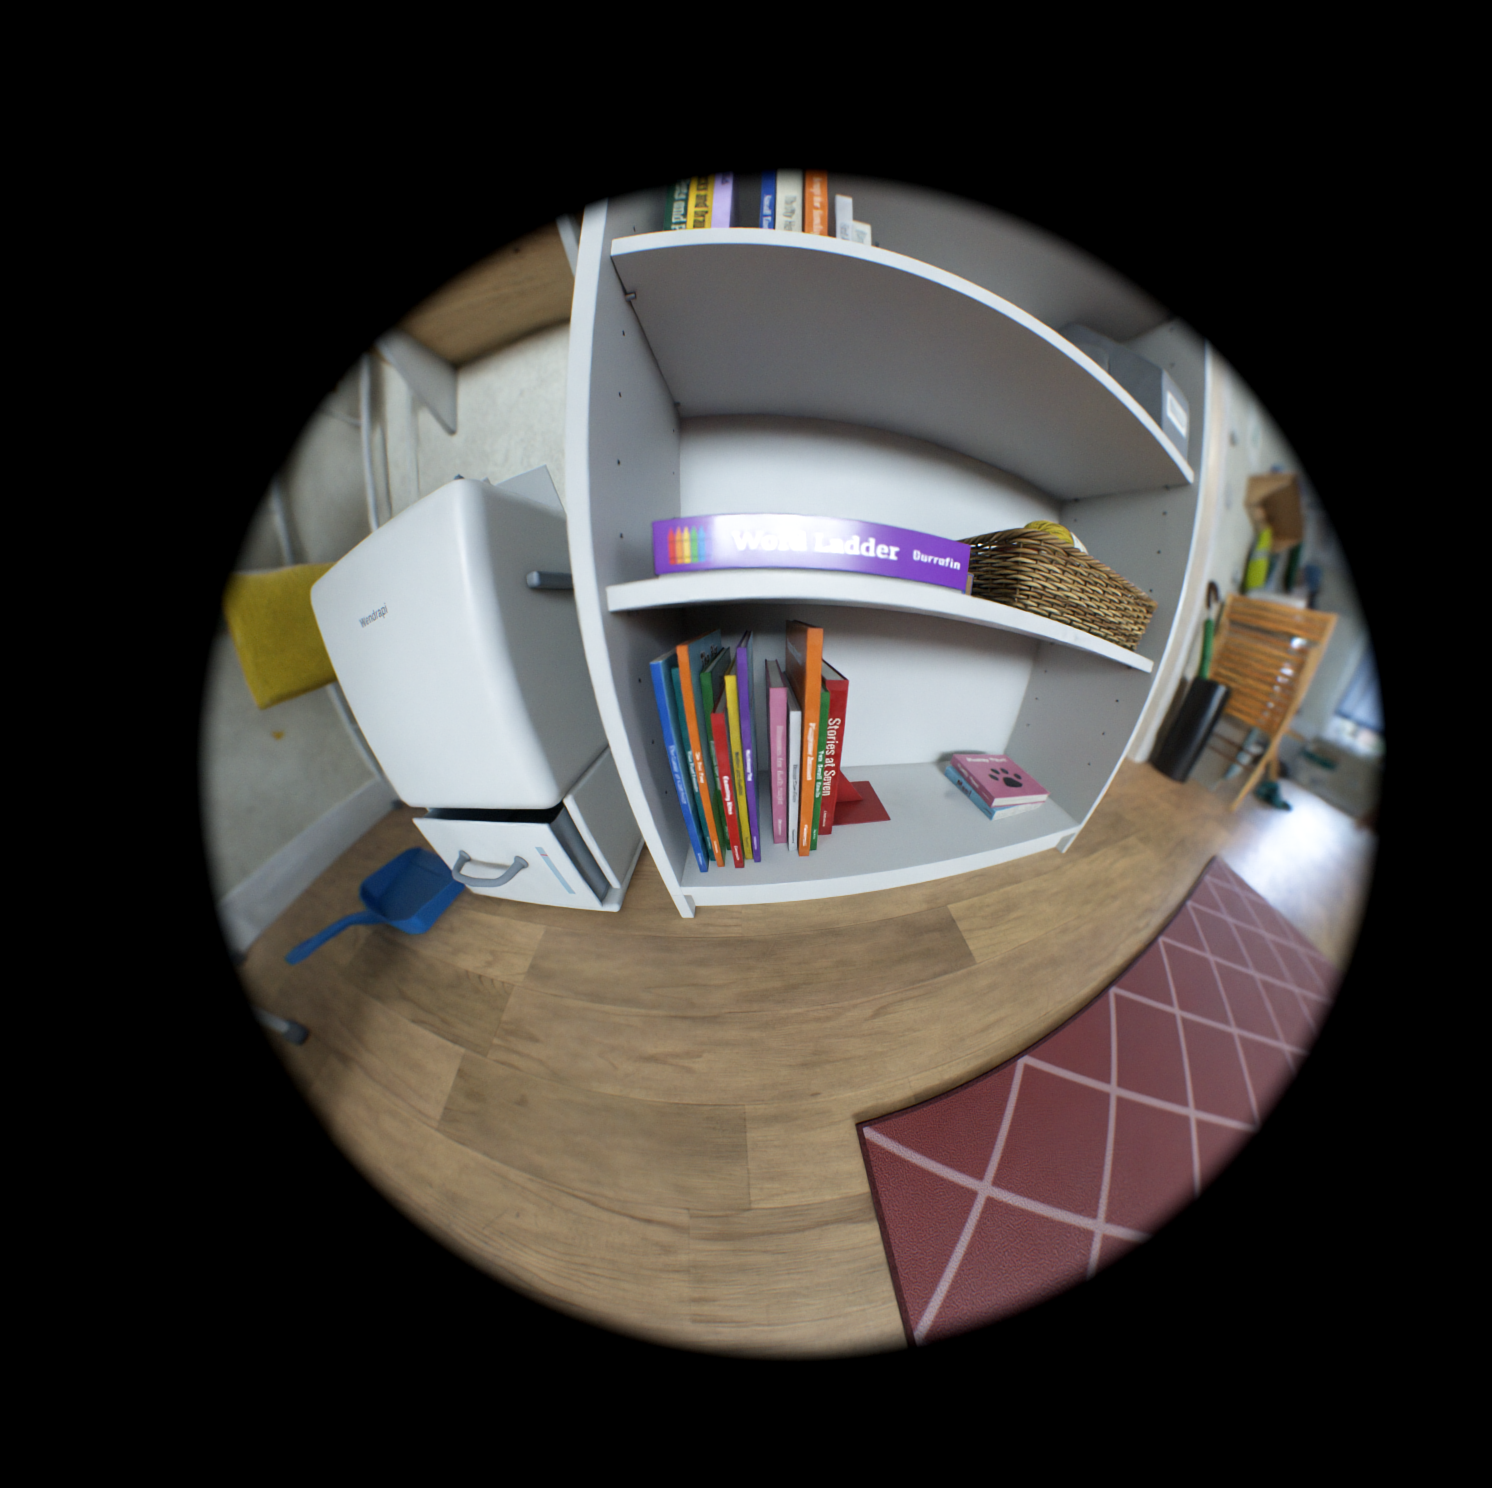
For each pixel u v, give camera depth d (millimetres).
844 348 119
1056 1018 196
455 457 161
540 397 160
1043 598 203
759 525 168
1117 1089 96
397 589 91
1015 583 208
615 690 189
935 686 494
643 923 338
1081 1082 122
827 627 422
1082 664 364
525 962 249
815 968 300
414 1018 122
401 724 146
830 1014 251
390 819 401
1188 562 137
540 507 156
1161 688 627
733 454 267
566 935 299
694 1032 226
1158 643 217
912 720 528
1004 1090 146
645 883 398
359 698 116
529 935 284
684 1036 221
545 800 223
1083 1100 105
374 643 101
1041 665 461
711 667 279
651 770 261
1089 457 158
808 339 111
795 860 360
